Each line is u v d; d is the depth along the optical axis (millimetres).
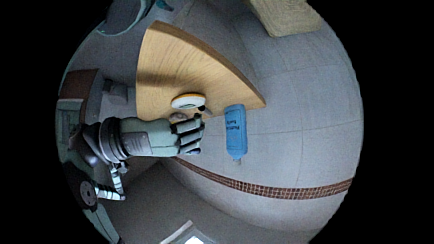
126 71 852
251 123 376
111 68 612
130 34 335
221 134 501
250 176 353
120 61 607
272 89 302
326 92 112
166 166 1331
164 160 1405
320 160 127
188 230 363
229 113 309
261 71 331
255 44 328
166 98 210
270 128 312
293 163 221
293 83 229
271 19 119
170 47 68
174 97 211
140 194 810
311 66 143
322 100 134
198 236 303
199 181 647
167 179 1049
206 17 136
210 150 559
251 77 269
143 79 113
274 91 296
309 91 178
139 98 180
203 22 120
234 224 317
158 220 417
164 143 96
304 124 204
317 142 153
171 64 96
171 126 99
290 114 249
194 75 130
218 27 171
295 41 158
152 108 278
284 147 261
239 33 390
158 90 162
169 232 298
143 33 411
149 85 136
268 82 312
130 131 78
